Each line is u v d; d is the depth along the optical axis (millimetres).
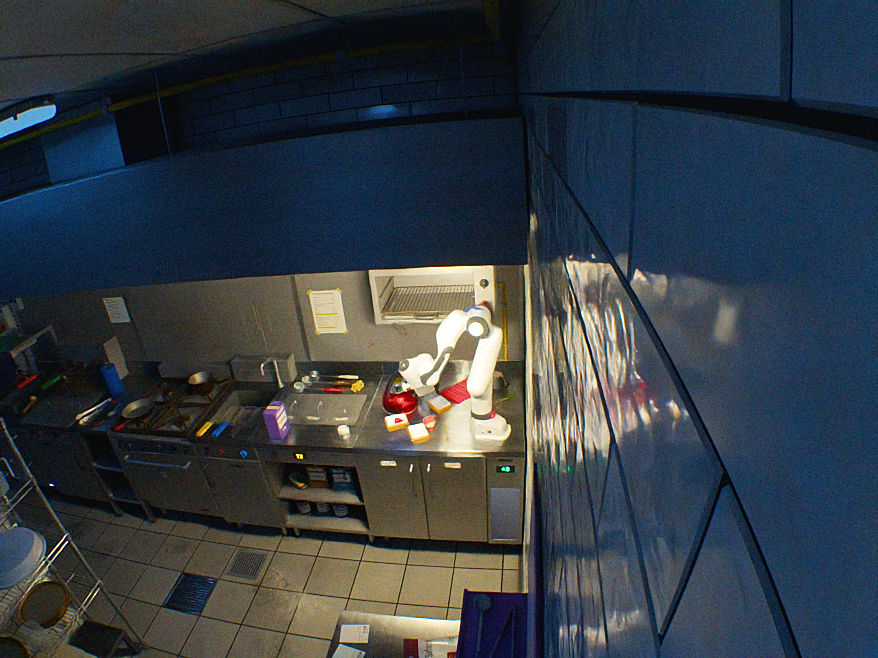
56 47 968
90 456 3298
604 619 306
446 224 1774
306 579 2998
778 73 91
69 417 3260
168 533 3403
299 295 3247
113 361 3643
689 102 157
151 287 3409
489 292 2558
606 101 291
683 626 157
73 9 735
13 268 2194
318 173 1755
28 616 1948
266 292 3276
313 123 2719
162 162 1816
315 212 1827
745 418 123
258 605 2827
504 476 2685
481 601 1499
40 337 3859
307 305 3273
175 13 995
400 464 2751
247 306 3351
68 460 3355
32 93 1453
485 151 1631
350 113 2663
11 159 3091
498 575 2904
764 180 106
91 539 3346
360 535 3308
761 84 101
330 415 3021
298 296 3249
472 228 1765
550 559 795
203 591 2931
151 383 3612
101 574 3040
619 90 254
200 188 1847
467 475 2713
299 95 2651
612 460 315
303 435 2874
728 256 133
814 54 75
